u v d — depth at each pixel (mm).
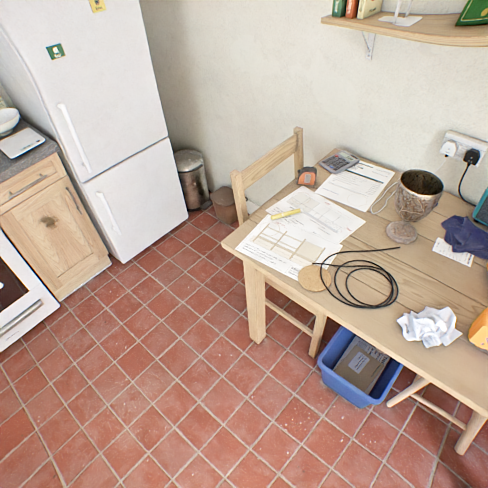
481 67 978
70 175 1650
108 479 1293
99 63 1350
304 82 1447
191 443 1386
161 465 1324
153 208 2000
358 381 1513
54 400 1524
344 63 1269
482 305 919
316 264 1058
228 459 1334
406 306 938
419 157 1293
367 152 1444
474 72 994
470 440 1219
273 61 1487
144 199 1914
